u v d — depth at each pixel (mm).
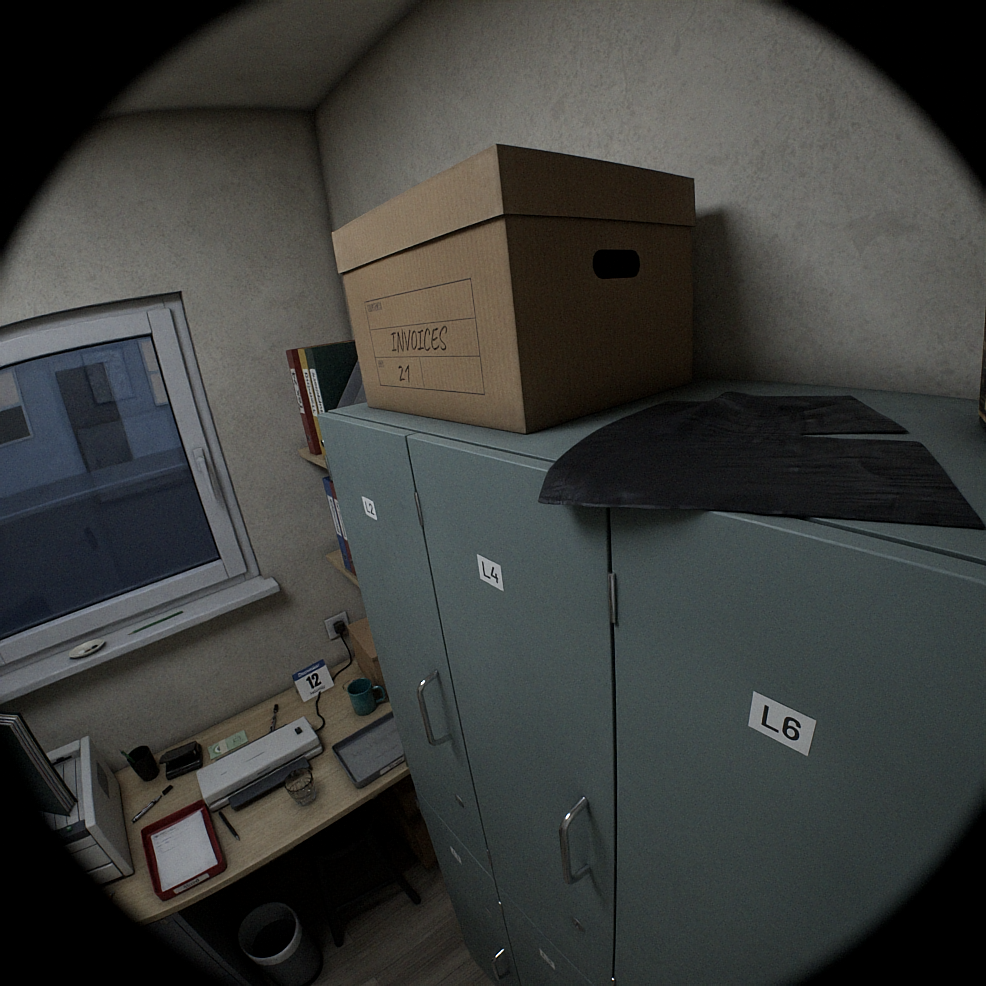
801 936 316
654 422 476
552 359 494
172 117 1137
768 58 500
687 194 573
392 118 1086
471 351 520
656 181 532
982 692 192
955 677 201
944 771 213
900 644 219
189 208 1235
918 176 436
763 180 564
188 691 1506
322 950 1479
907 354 509
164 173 1170
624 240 524
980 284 428
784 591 261
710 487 306
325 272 1520
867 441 355
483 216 434
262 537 1574
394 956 1462
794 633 263
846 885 275
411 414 672
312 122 1378
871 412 434
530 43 739
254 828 1204
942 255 448
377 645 925
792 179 538
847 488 281
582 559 385
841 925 284
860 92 442
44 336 1099
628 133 676
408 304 587
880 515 244
